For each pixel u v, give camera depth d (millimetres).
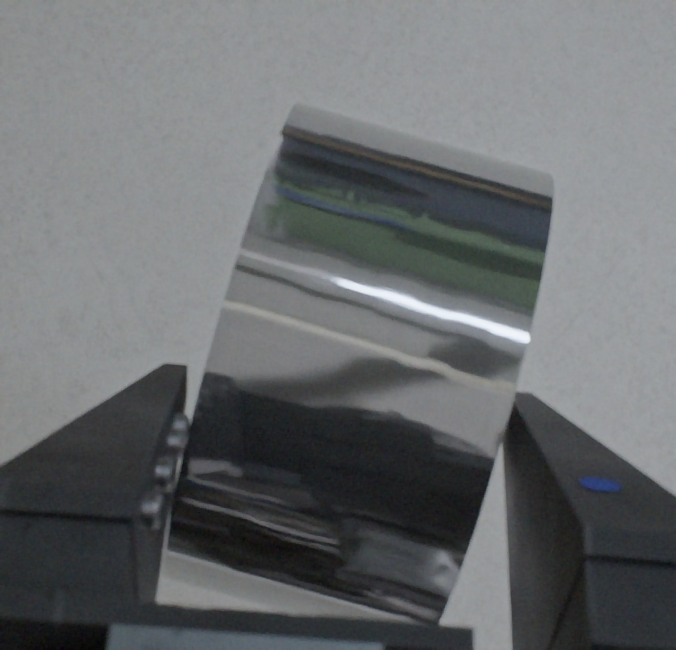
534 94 593
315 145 321
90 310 574
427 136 589
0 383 568
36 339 572
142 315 574
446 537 303
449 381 297
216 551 317
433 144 339
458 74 593
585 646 222
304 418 298
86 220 579
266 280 299
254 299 298
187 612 212
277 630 211
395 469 299
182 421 290
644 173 590
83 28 591
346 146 323
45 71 588
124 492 226
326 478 301
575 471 258
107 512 224
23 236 578
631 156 590
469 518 301
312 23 595
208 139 586
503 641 560
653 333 580
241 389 298
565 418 296
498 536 566
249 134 587
